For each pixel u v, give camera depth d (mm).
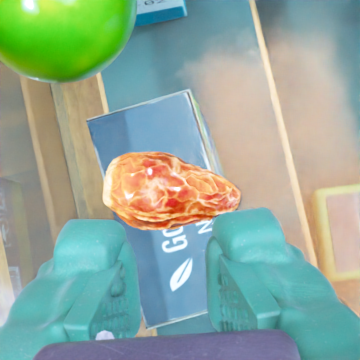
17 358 161
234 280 183
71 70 246
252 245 190
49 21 233
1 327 172
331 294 179
